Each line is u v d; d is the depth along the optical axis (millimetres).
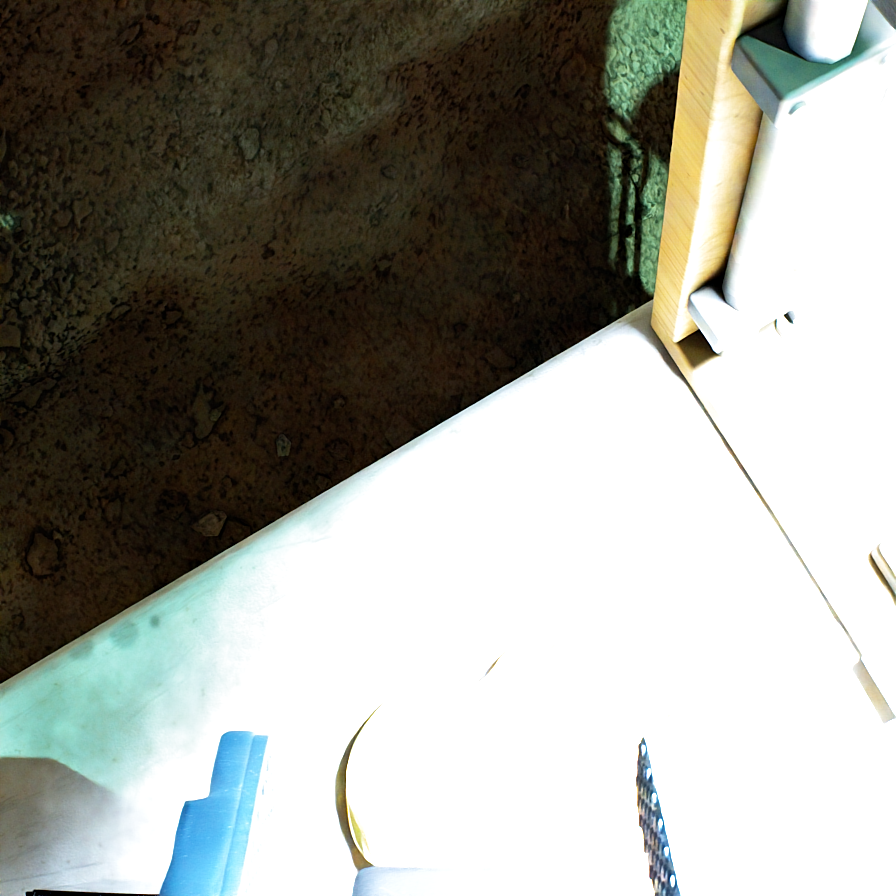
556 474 558
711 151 381
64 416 1127
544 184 1196
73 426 1138
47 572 1204
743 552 542
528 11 1103
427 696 514
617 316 1263
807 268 549
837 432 531
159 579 1242
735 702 528
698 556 544
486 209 1185
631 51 1178
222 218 1059
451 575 553
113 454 1165
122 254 1041
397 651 548
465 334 1220
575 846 476
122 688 556
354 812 507
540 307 1239
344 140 1078
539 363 1258
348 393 1206
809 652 529
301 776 540
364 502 564
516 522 555
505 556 552
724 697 529
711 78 343
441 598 551
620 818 482
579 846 475
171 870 232
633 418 560
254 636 556
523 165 1177
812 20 299
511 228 1198
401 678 545
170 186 1024
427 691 518
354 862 529
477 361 1237
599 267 1245
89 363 1103
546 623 544
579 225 1222
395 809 492
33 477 1151
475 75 1114
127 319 1089
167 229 1044
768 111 326
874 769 515
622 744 498
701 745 512
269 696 549
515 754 488
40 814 547
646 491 552
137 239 1038
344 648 551
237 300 1119
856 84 327
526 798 487
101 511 1191
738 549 543
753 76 322
